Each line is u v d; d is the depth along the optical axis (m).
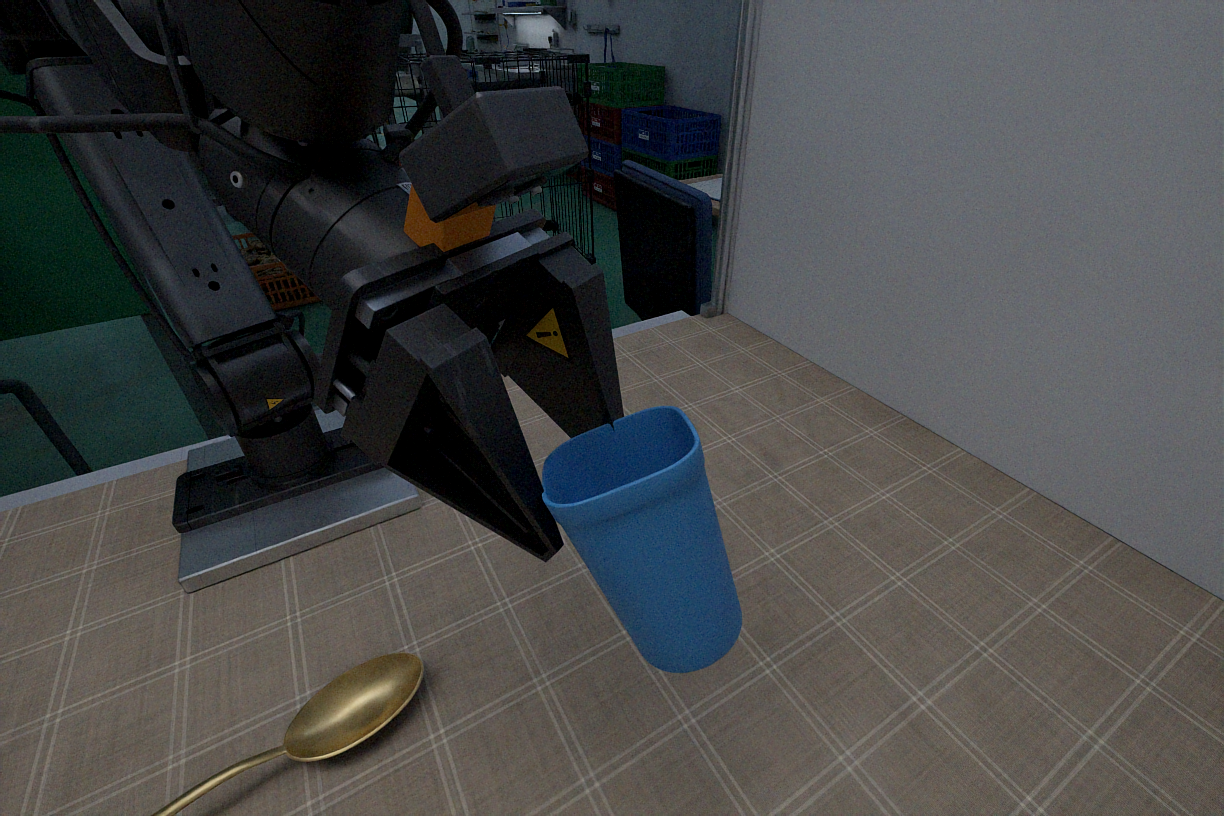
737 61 0.660
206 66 0.170
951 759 0.337
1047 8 0.413
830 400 0.654
